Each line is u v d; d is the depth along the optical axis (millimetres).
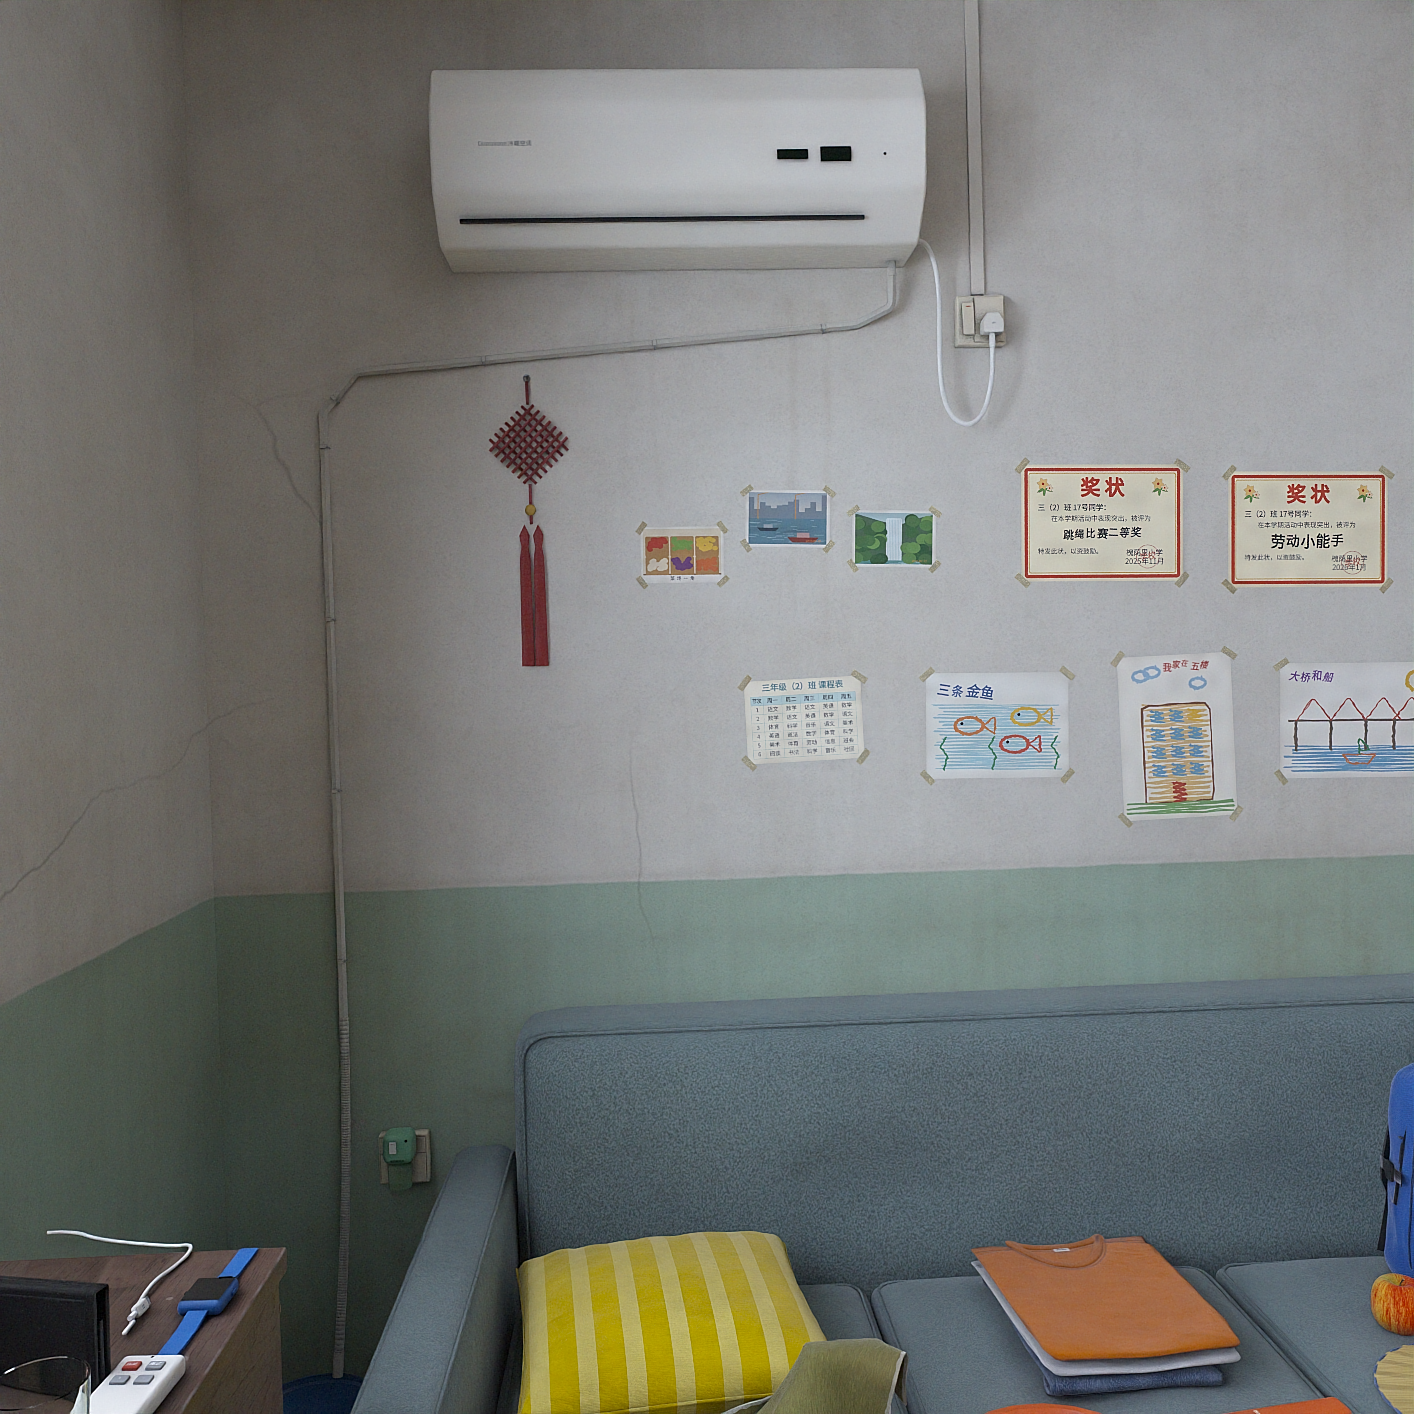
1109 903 2308
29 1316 1064
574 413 2242
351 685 2234
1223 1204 2110
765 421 2258
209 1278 1229
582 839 2259
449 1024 2255
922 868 2290
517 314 2233
